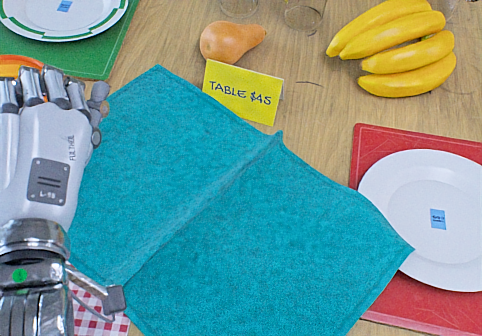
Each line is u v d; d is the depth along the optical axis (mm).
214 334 587
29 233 463
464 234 670
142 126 761
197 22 912
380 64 791
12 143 493
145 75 824
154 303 605
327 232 666
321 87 831
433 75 807
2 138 491
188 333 587
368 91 817
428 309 615
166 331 587
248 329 592
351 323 597
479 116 807
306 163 735
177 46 874
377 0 968
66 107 523
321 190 706
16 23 851
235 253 647
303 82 836
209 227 667
